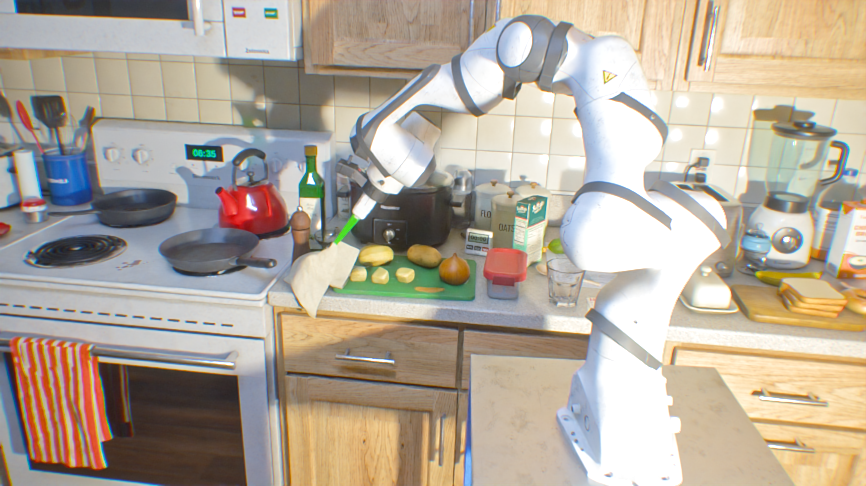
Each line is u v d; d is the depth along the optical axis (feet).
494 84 3.647
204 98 6.518
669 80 4.954
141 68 6.493
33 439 5.229
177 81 6.492
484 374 3.825
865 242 5.286
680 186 5.731
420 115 4.409
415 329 4.809
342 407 5.162
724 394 3.709
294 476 5.442
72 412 5.084
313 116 6.437
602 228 2.792
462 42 4.988
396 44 5.057
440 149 6.374
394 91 6.249
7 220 6.087
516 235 5.321
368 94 6.292
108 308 4.988
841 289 5.196
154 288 4.809
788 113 5.863
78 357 4.875
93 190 6.959
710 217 2.938
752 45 4.751
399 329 4.827
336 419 5.189
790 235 5.403
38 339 4.936
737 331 4.454
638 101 2.988
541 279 5.187
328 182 6.354
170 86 6.520
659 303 3.018
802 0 4.598
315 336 4.941
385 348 4.899
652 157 3.025
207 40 4.995
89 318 5.044
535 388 3.703
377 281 4.906
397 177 4.254
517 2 4.863
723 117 5.946
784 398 4.476
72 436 5.164
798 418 4.661
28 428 5.190
